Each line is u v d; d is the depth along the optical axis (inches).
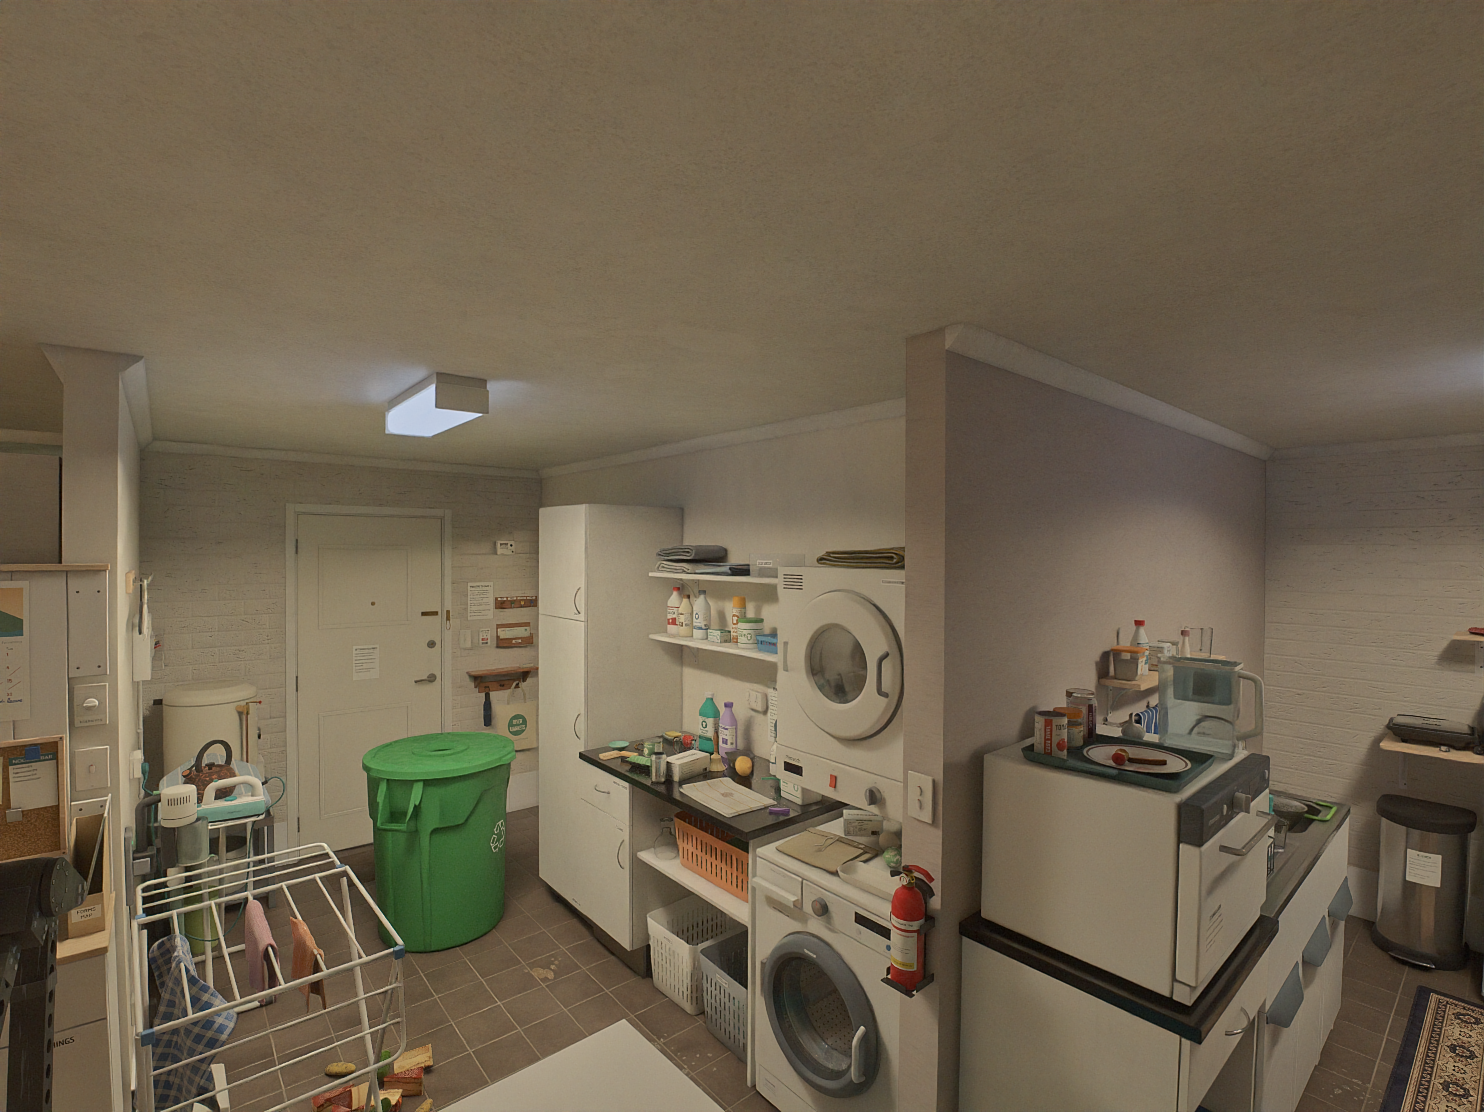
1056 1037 61.87
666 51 29.86
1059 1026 61.68
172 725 129.78
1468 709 121.97
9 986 26.43
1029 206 43.33
